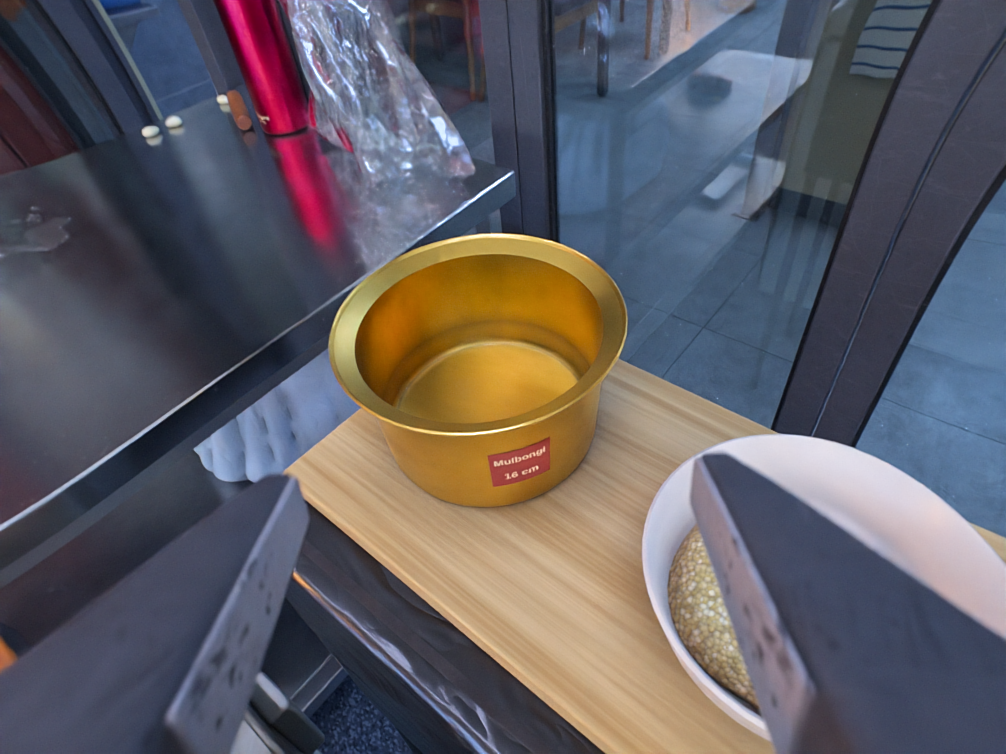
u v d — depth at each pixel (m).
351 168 0.899
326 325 0.699
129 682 0.072
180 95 2.567
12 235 0.843
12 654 0.437
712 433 0.410
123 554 0.913
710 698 0.278
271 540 0.096
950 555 0.298
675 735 0.292
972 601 0.287
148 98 1.965
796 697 0.069
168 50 2.475
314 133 0.991
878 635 0.071
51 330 0.696
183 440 0.615
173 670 0.074
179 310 0.701
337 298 0.696
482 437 0.324
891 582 0.078
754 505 0.093
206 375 0.623
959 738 0.062
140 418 0.590
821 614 0.074
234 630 0.083
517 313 0.448
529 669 0.319
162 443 0.598
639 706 0.302
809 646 0.071
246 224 0.817
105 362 0.651
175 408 0.596
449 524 0.380
